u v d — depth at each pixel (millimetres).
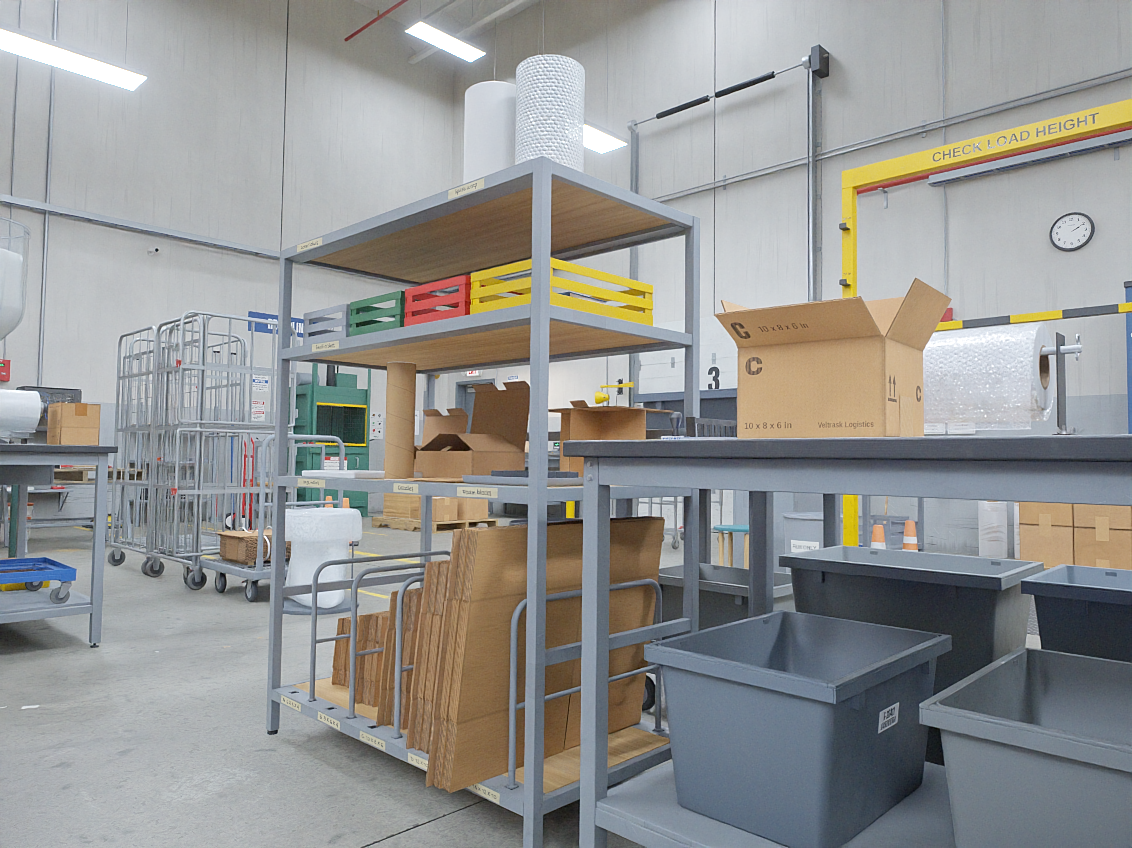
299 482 2405
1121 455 958
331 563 2418
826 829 1329
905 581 1922
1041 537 5297
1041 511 5305
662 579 2756
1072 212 7263
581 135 1941
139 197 10150
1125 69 7027
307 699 2375
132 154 10103
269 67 11448
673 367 10243
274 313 11414
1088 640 1662
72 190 9609
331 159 12129
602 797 1564
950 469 1122
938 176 7980
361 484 2168
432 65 13552
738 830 1434
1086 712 1476
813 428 1341
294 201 11677
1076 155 7278
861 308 1231
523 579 1802
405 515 9736
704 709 1475
